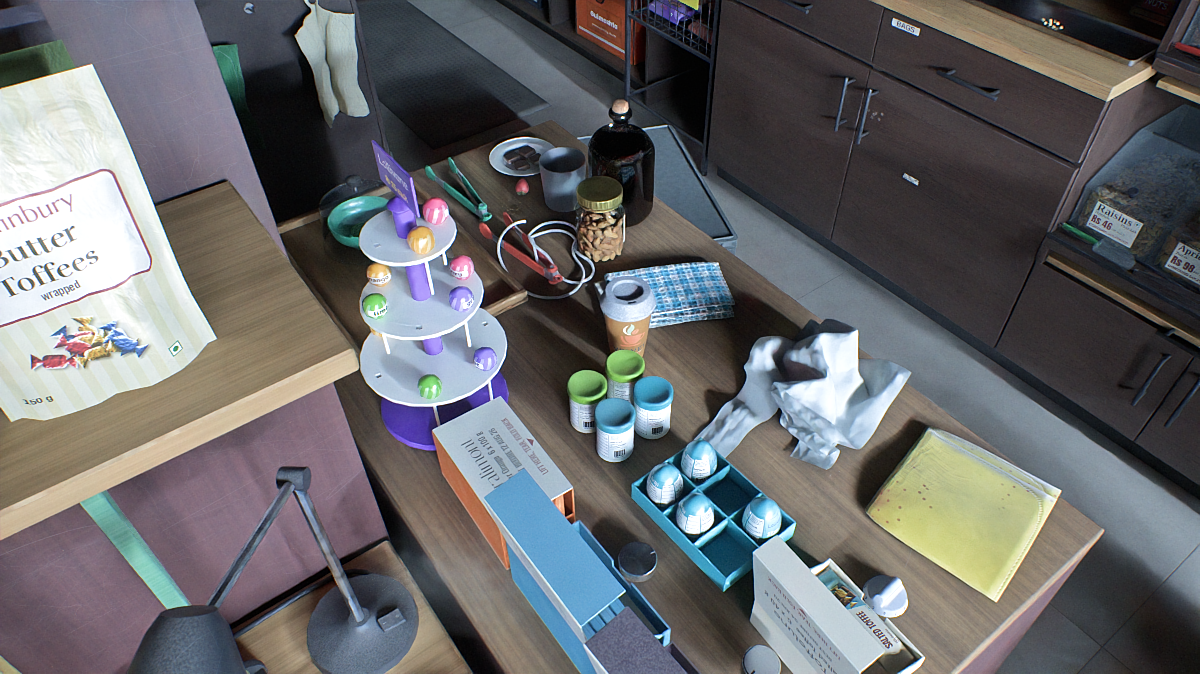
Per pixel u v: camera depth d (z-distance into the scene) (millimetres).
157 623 559
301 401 843
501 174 1542
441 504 1029
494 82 3629
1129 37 1917
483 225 1387
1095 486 2115
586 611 734
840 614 744
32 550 750
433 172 1507
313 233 1409
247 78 2417
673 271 1318
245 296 559
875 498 1019
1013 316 2229
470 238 1374
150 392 498
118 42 561
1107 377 2078
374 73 3694
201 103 616
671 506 990
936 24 2033
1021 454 2188
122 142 432
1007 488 1028
